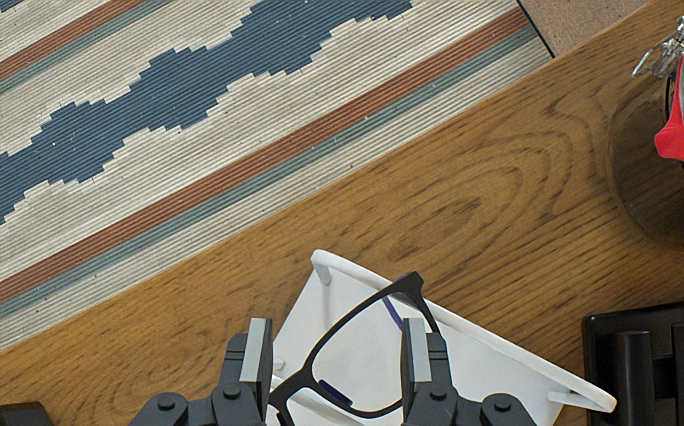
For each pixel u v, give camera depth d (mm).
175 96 1336
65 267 1318
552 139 463
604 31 467
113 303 516
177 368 495
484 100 481
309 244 491
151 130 1333
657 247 428
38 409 499
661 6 458
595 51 466
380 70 1251
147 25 1380
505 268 454
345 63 1270
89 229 1322
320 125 1258
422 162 483
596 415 404
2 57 1443
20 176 1378
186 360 495
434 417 205
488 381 426
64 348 518
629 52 459
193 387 490
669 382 350
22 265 1339
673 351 321
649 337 328
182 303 504
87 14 1417
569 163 456
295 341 463
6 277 1342
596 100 459
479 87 1201
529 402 416
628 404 333
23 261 1340
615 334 381
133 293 514
